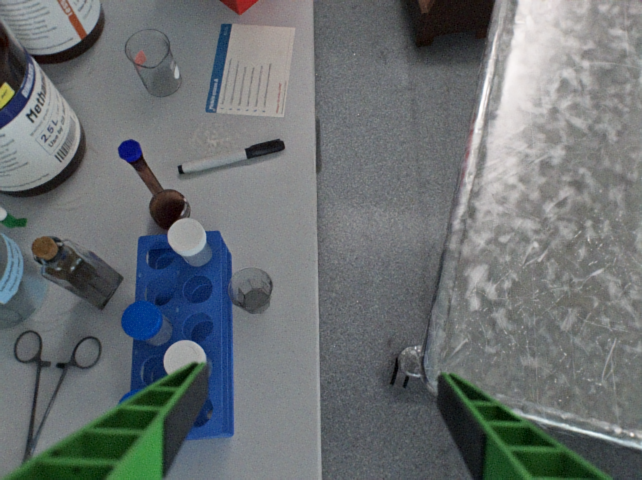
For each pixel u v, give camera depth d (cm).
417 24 173.4
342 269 158.1
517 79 69.3
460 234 60.2
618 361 56.8
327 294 155.4
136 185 67.5
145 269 56.4
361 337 151.0
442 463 139.5
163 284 59.4
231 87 72.5
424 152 171.5
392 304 154.3
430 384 55.1
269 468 55.9
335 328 152.0
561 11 73.1
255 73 73.2
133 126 70.5
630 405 55.2
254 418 57.7
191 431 50.8
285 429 57.3
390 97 178.9
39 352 59.9
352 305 154.3
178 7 77.4
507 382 56.1
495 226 62.2
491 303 59.0
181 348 48.5
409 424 142.9
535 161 65.1
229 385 58.6
